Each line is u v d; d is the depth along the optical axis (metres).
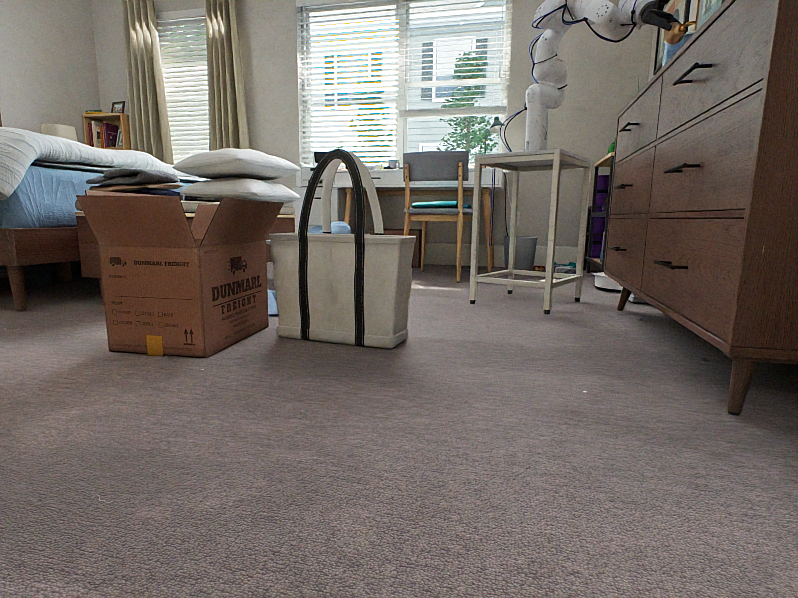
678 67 1.308
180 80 4.446
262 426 0.917
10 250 1.849
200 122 4.478
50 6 4.137
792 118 0.813
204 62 4.367
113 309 1.356
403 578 0.536
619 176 2.014
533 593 0.518
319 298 1.499
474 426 0.930
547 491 0.712
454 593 0.516
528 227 3.906
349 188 3.636
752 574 0.550
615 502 0.686
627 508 0.673
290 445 0.843
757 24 0.867
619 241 1.940
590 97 3.640
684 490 0.720
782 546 0.598
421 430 0.910
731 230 0.925
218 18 4.051
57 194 2.018
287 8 4.079
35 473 0.741
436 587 0.524
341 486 0.717
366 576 0.539
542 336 1.651
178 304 1.318
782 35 0.798
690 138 1.182
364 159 4.159
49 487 0.704
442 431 0.907
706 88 1.096
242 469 0.761
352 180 1.435
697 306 1.075
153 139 4.408
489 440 0.873
